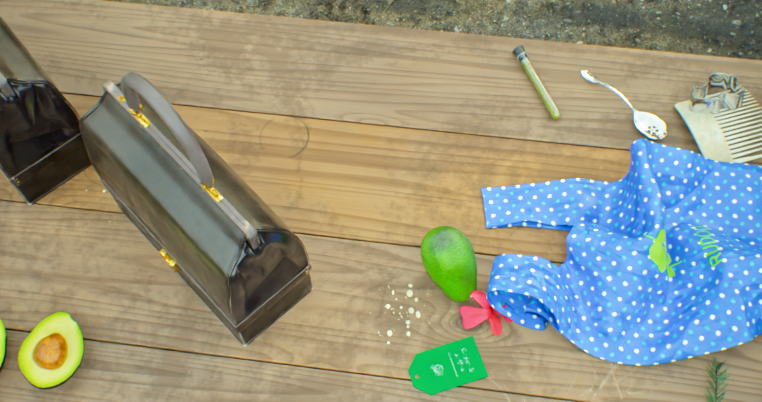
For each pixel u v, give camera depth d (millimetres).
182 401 1127
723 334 1097
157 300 1188
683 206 1210
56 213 1251
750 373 1120
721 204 1218
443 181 1254
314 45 1365
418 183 1254
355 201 1244
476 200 1239
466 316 1156
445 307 1171
